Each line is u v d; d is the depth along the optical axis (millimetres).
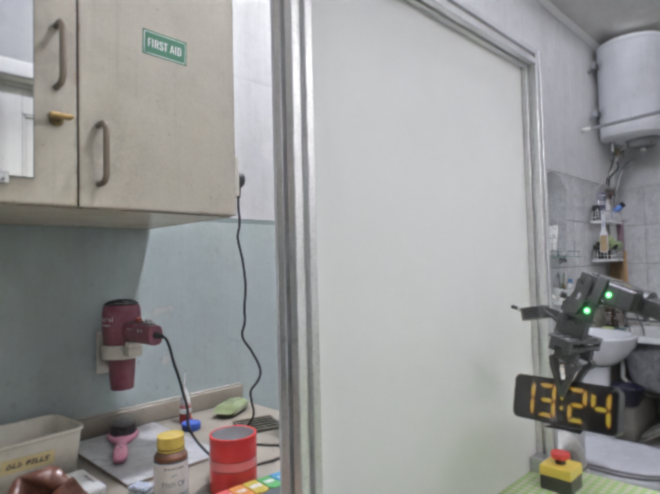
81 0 813
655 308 807
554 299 2834
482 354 1093
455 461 999
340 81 814
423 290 949
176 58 927
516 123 1263
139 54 878
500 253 1172
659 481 1957
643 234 3939
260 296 1508
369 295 840
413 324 922
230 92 1009
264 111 1552
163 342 1285
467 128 1092
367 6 871
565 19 3375
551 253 2835
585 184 3538
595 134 3770
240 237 1467
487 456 1088
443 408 978
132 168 859
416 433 914
